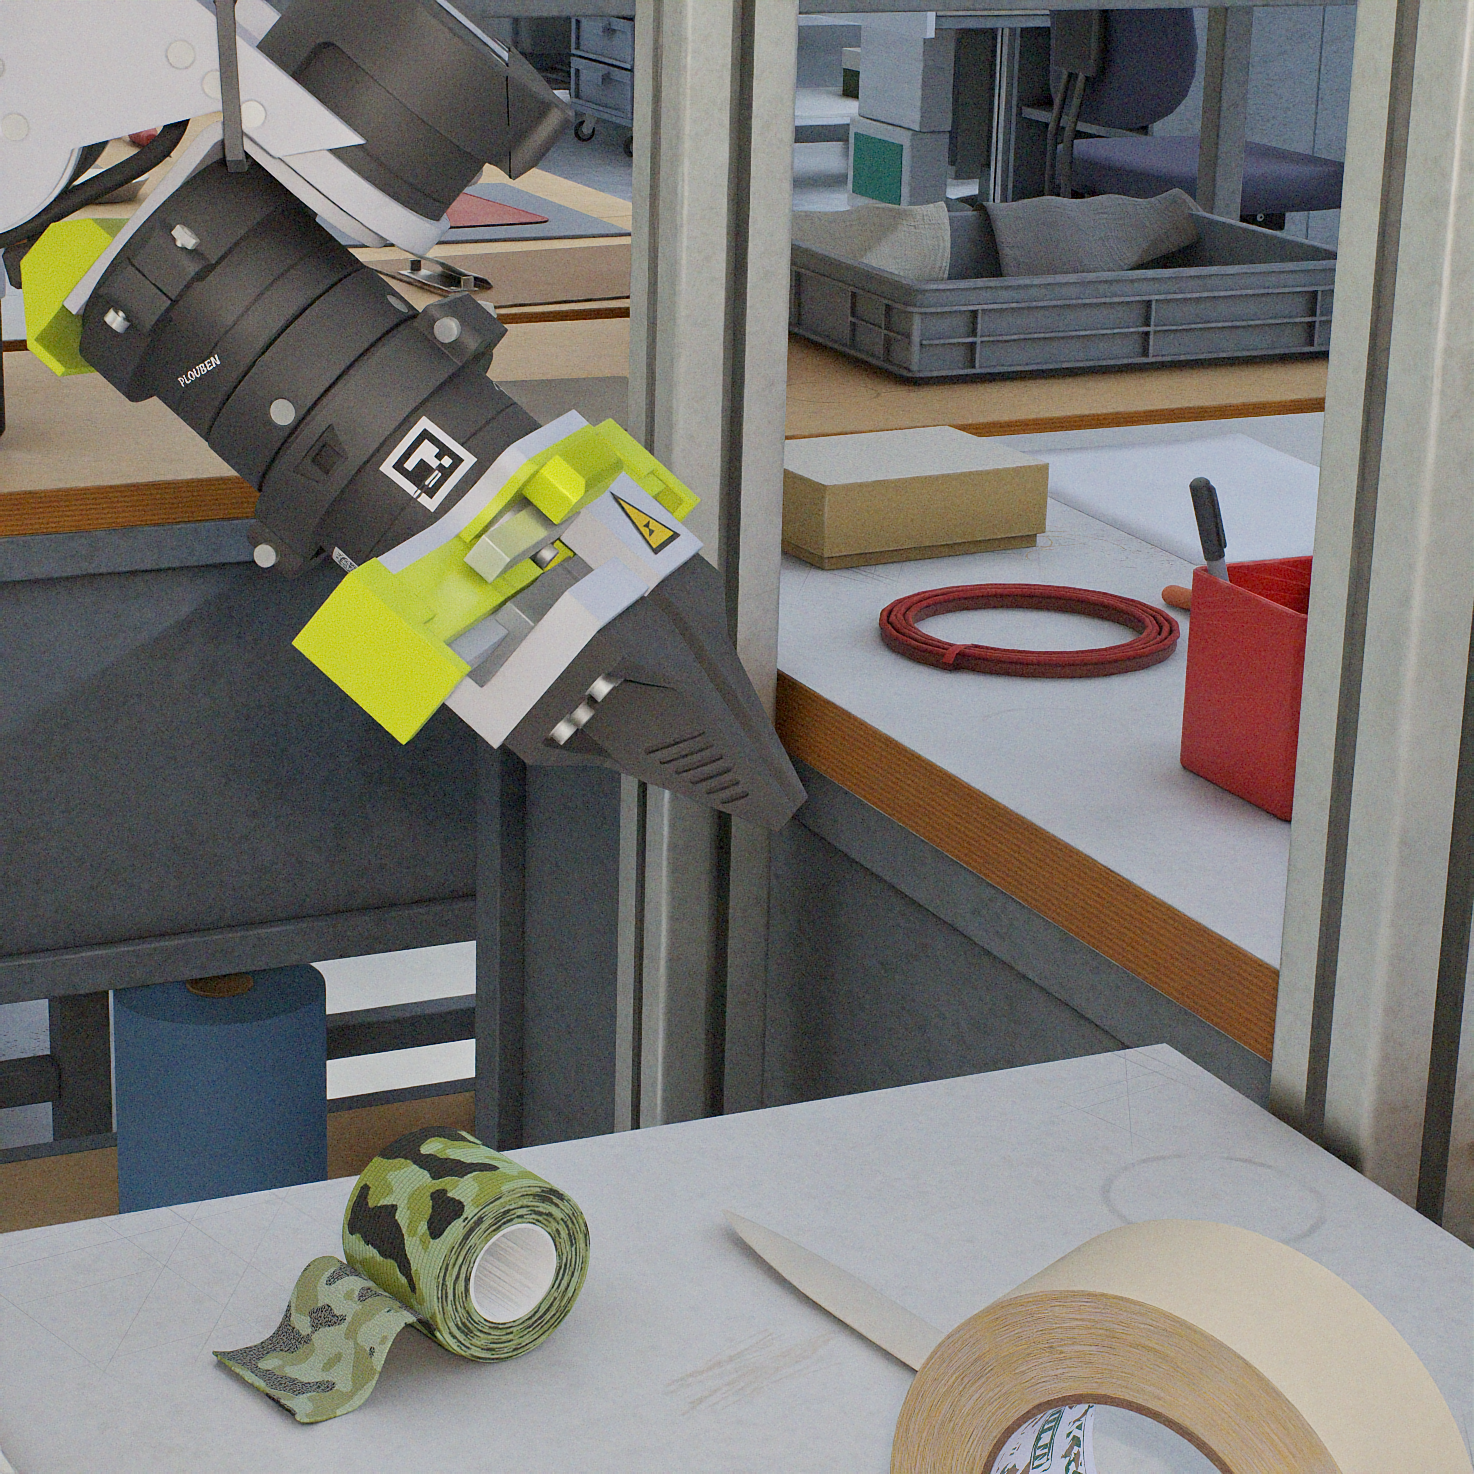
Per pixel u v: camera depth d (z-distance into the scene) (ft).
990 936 5.067
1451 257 3.482
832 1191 3.637
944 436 6.574
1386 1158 3.790
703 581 2.671
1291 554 6.419
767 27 5.161
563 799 6.757
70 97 2.451
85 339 2.557
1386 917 3.696
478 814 7.043
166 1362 3.227
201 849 7.054
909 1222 3.568
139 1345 3.258
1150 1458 3.103
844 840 5.484
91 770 6.901
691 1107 5.650
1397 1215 3.619
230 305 2.518
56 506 6.674
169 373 2.551
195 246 2.491
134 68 2.446
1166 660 5.691
